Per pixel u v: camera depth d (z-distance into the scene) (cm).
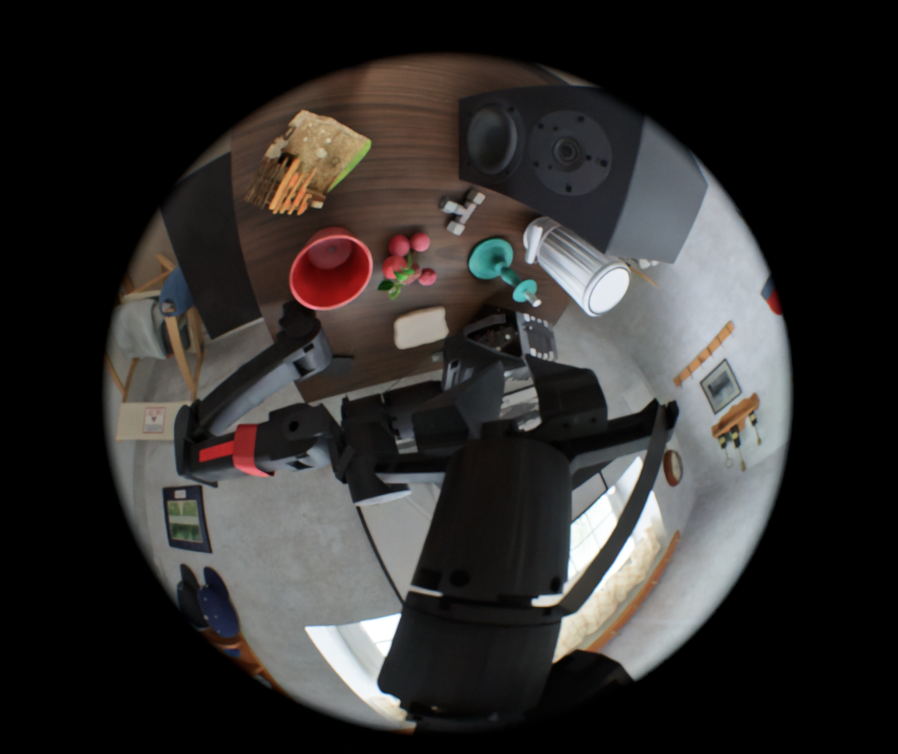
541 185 13.3
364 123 10.6
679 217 8.1
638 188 6.2
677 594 27.4
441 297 46.2
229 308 33.7
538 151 10.2
